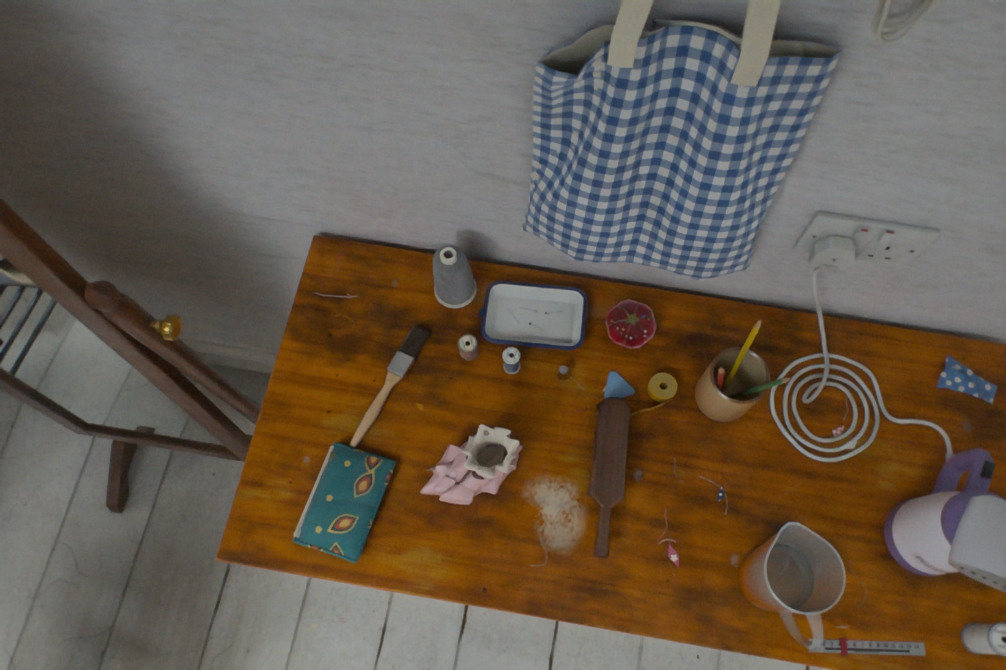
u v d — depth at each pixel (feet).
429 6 2.208
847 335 3.548
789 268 3.302
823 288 3.422
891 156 2.491
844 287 3.380
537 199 2.859
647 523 3.253
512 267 3.641
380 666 5.562
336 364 3.470
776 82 2.071
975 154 2.414
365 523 3.177
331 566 3.179
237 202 3.589
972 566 2.543
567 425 3.389
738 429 3.393
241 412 4.302
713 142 2.289
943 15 1.940
